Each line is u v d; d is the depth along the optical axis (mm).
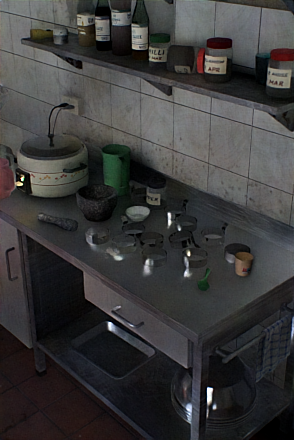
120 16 2352
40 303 2741
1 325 3192
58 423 2600
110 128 2857
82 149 2720
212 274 2105
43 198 2646
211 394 2279
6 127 3588
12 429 2573
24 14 3090
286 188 2201
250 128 2239
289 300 2241
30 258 2570
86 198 2507
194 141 2473
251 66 2151
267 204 2290
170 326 1908
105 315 2920
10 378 2843
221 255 2217
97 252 2239
